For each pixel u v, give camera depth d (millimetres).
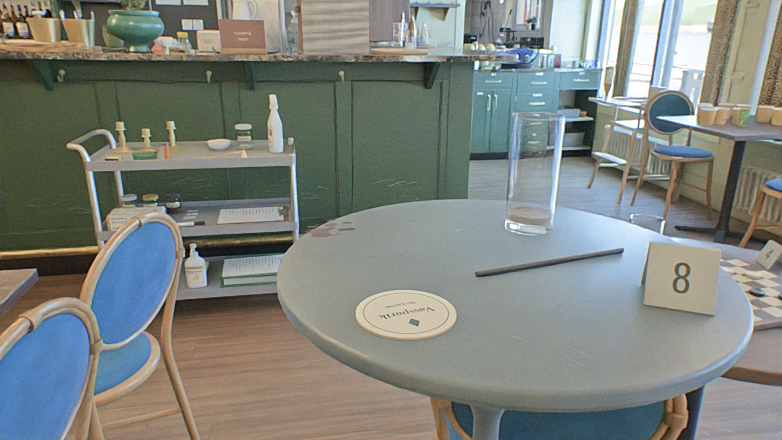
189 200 3135
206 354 2387
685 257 550
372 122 3184
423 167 3320
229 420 1993
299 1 2861
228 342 2477
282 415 2018
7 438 876
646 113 4192
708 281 542
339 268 633
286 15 8967
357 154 3225
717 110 3547
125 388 1417
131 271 1338
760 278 1343
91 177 2345
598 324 519
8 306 1252
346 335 496
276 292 2643
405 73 3127
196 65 2924
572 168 5613
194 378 2226
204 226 2488
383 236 731
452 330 506
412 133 3245
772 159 3870
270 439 1903
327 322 517
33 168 2946
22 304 2807
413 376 444
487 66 5600
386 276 614
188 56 2675
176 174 3080
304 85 3057
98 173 3008
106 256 1238
